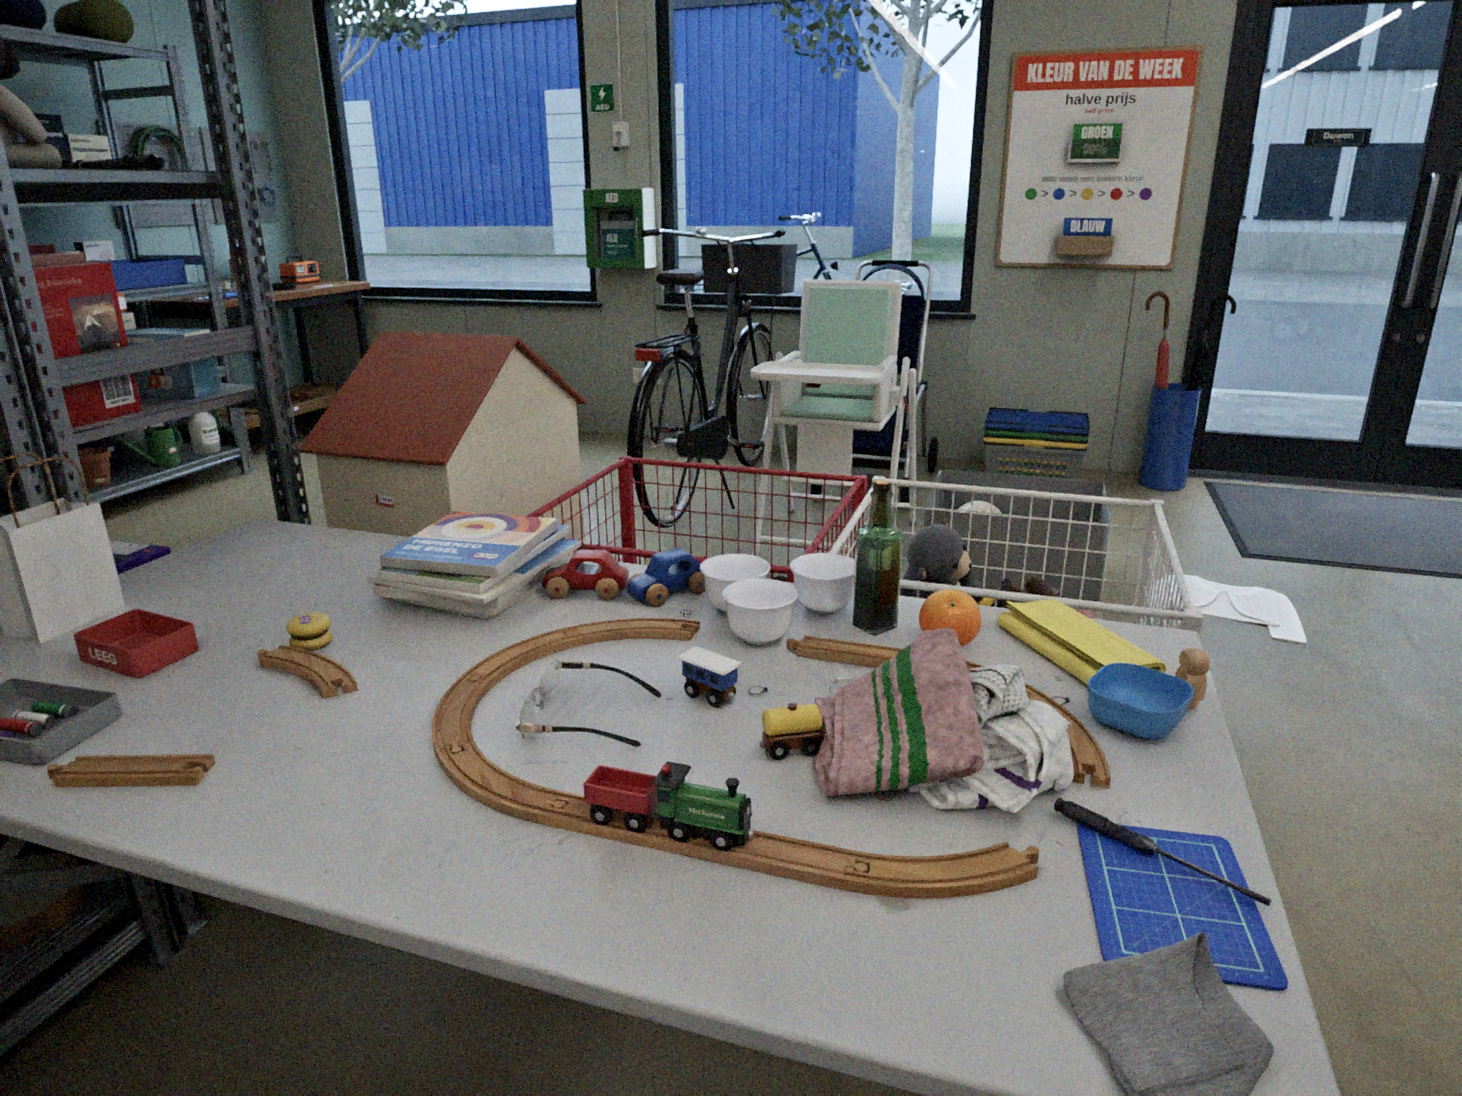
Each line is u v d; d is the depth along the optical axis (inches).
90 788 36.43
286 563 59.34
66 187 72.20
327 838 33.57
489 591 50.09
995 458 169.70
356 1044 59.34
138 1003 62.30
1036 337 179.79
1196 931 28.77
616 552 64.00
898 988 27.02
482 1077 57.09
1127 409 178.86
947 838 33.40
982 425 188.63
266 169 214.15
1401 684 102.31
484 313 216.13
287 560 59.84
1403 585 128.56
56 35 140.72
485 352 72.94
